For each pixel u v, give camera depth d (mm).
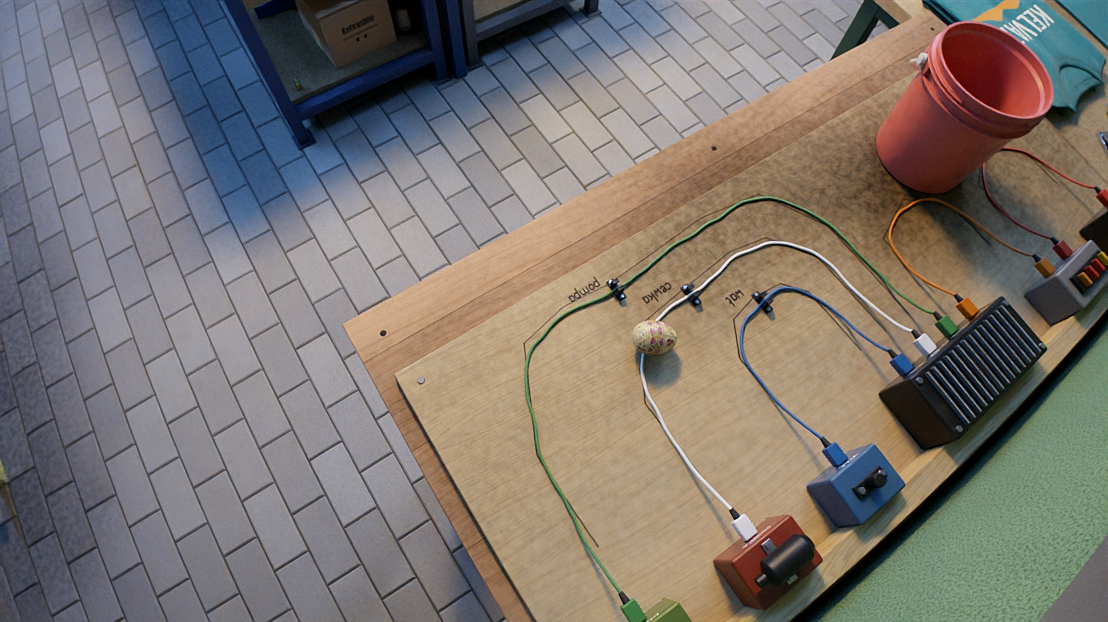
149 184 1847
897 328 782
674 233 827
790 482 695
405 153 1933
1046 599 363
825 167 885
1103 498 418
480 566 655
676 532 667
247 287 1717
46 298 1671
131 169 1869
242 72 2052
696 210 844
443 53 1961
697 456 703
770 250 822
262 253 1764
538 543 656
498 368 737
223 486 1487
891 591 555
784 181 871
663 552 658
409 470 1529
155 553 1407
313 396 1596
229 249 1765
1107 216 807
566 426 711
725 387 739
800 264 815
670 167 887
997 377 679
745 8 2287
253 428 1553
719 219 836
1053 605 328
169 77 2035
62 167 1863
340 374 1625
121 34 2121
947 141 769
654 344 714
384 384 734
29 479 1453
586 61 2130
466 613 1397
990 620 393
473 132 1979
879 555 662
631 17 2241
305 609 1380
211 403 1574
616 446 704
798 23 2270
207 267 1738
